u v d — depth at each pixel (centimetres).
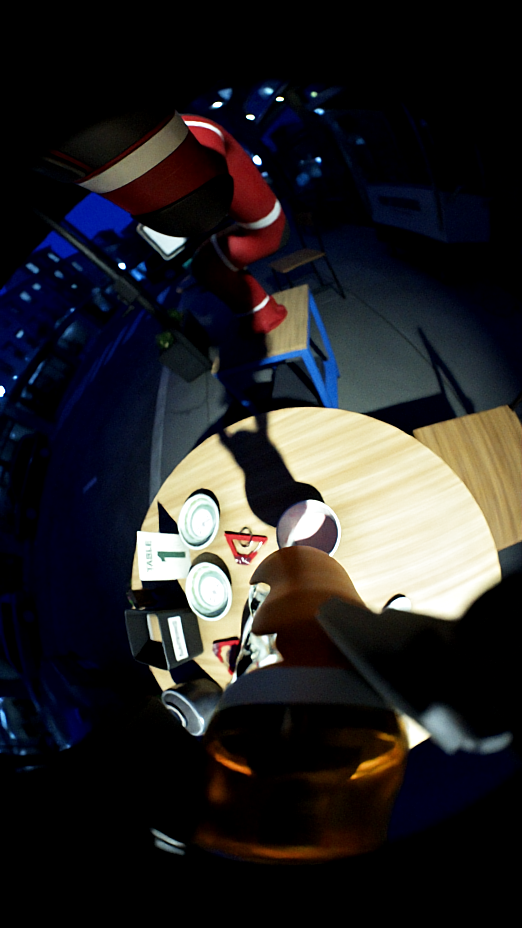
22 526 456.8
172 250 40.5
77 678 81.3
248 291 56.2
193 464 44.5
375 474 28.2
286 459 35.1
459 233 55.0
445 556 20.7
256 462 37.5
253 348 68.1
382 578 23.5
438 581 20.1
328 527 28.2
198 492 41.3
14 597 323.7
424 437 50.8
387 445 28.6
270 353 63.5
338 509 29.0
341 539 27.6
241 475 38.0
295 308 67.1
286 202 263.0
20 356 919.8
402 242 106.9
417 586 21.1
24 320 746.5
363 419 31.4
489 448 40.7
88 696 64.8
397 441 28.1
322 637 5.2
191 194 7.6
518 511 32.4
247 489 36.6
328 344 99.8
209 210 10.6
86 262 1345.4
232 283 51.6
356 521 27.4
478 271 82.1
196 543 36.0
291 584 9.0
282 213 26.6
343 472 30.4
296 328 62.6
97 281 1572.0
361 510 27.6
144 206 7.0
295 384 103.4
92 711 54.5
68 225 58.9
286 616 6.4
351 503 28.5
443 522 22.1
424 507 23.9
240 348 71.5
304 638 5.2
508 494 35.1
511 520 33.0
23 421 815.1
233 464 39.6
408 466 26.4
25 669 207.2
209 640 30.3
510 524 32.9
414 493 25.0
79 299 1313.1
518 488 33.8
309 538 28.9
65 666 94.0
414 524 23.9
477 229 44.1
